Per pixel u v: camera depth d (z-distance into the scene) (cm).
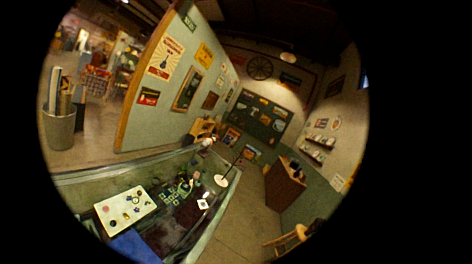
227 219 113.2
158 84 146.3
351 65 116.3
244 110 404.7
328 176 95.8
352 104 100.5
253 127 381.7
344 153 86.0
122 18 641.0
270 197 163.5
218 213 41.5
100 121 169.3
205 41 172.6
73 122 85.3
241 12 285.0
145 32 769.2
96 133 138.9
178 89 183.0
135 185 107.6
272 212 144.4
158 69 134.1
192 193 90.3
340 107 134.9
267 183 224.3
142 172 132.7
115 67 484.6
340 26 106.0
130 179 111.1
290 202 137.8
